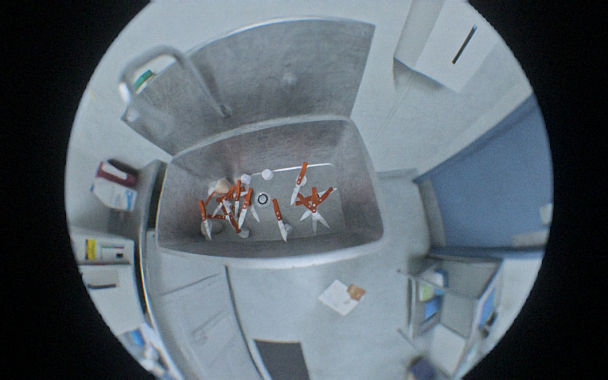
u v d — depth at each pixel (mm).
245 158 498
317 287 947
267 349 631
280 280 974
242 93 249
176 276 399
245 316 803
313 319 818
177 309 279
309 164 627
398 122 499
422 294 606
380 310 804
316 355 615
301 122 375
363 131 573
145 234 277
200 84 157
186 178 446
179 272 434
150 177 354
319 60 199
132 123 131
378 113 451
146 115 65
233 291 905
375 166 1026
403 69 235
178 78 131
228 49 130
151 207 585
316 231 528
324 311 850
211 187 608
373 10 87
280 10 99
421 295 612
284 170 630
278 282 966
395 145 711
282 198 581
